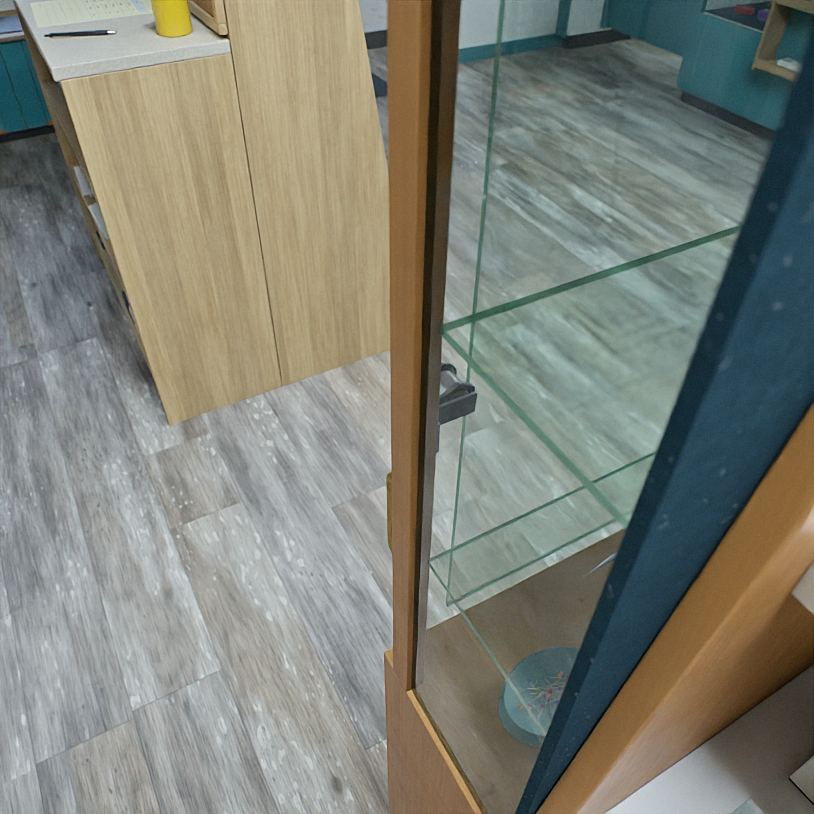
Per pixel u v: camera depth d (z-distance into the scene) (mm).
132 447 1804
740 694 430
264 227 1638
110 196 1416
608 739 357
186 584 1513
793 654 439
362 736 1284
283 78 1443
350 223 1752
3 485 1706
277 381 1958
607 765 362
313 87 1487
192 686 1348
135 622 1445
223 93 1401
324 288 1838
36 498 1678
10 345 2104
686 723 390
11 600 1477
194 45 1320
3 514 1642
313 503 1679
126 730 1284
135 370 2026
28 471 1740
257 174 1547
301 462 1774
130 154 1385
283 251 1705
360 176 1681
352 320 1957
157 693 1336
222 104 1414
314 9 1387
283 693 1341
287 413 1903
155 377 1746
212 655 1395
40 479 1722
